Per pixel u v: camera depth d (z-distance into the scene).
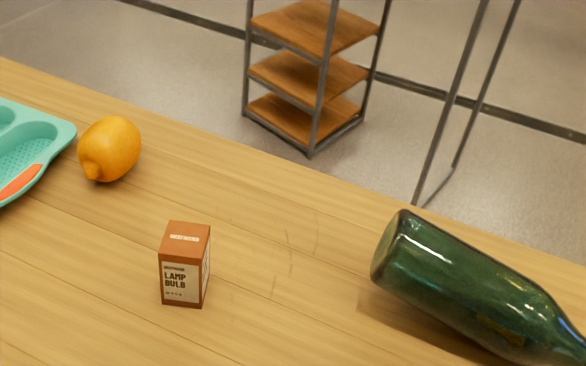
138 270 0.531
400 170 2.224
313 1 2.361
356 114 2.458
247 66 2.241
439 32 3.588
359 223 0.632
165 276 0.474
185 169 0.671
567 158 2.487
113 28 2.949
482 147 2.461
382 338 0.505
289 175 0.690
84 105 0.756
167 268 0.467
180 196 0.628
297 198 0.654
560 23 4.126
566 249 1.958
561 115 2.839
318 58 1.928
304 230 0.610
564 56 3.558
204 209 0.615
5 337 0.453
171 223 0.485
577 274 0.612
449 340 0.514
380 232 0.625
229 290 0.526
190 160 0.687
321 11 2.274
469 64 3.219
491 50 3.453
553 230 2.038
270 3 3.602
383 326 0.516
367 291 0.549
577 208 2.176
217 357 0.465
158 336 0.474
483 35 3.658
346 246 0.598
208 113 2.381
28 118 0.668
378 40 2.245
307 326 0.504
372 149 2.325
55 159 0.652
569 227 2.067
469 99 2.852
